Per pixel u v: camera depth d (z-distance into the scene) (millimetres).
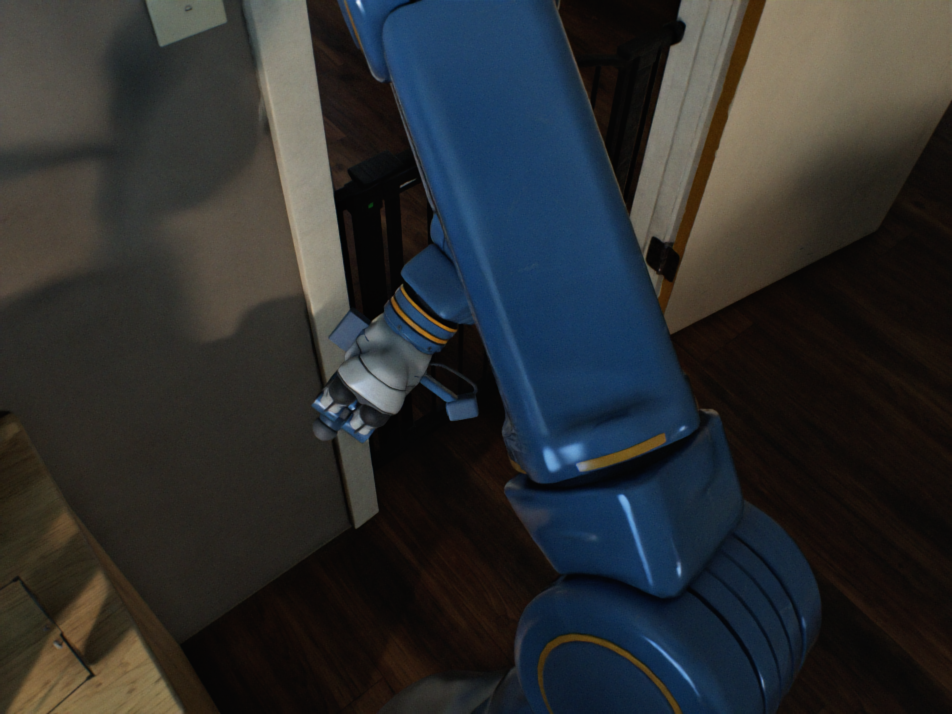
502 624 1621
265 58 848
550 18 346
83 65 749
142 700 764
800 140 1700
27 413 969
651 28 2842
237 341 1125
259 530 1496
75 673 776
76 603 815
